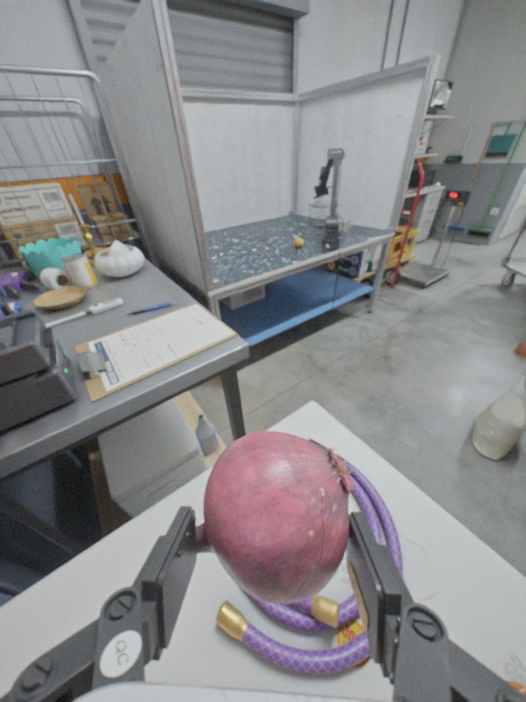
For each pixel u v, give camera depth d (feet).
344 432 1.486
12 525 1.579
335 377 5.740
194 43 5.961
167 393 1.723
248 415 5.034
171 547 0.338
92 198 5.095
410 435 4.495
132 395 1.590
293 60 7.155
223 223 7.792
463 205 8.384
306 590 0.324
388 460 4.159
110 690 0.195
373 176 6.408
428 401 5.064
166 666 0.832
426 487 3.800
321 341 6.847
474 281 9.241
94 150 5.867
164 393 1.708
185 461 2.729
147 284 3.018
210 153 6.689
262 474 0.347
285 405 5.182
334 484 0.367
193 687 0.196
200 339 2.018
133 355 1.899
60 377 1.452
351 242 5.959
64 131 5.461
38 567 1.940
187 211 3.548
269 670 0.814
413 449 4.285
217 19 5.991
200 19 5.824
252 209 8.124
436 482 3.848
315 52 7.646
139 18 2.673
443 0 9.365
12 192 3.985
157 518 1.181
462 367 5.770
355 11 7.760
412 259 10.409
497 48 9.760
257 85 7.084
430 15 9.343
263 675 0.807
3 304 1.706
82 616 0.935
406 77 5.157
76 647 0.252
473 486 3.775
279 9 6.245
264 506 0.322
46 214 4.330
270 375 5.907
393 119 5.612
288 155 7.960
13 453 1.317
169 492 2.812
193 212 3.492
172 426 2.961
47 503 2.457
